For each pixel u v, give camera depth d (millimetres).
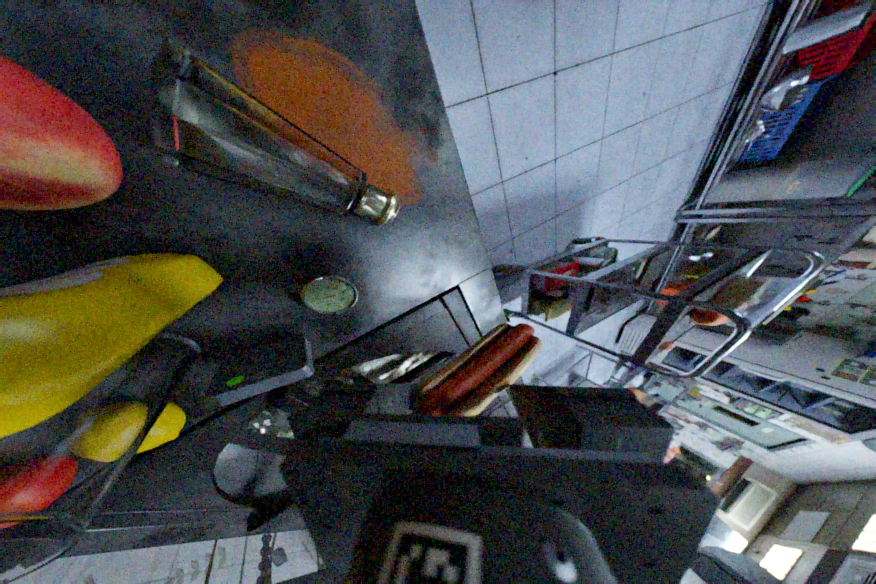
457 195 253
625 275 957
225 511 349
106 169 111
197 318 199
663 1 835
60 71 114
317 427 74
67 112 95
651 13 838
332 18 146
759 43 1216
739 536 3062
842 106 1370
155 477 263
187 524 329
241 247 187
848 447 2663
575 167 1067
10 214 129
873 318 1853
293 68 149
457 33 609
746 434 3666
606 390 80
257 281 205
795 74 1141
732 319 567
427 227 256
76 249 147
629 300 1171
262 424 477
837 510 2723
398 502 53
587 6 724
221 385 182
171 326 193
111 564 295
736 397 3274
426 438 62
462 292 341
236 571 385
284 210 187
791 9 1033
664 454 66
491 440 67
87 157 102
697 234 1982
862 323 1915
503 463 52
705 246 952
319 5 141
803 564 2499
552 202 1119
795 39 1081
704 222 1756
